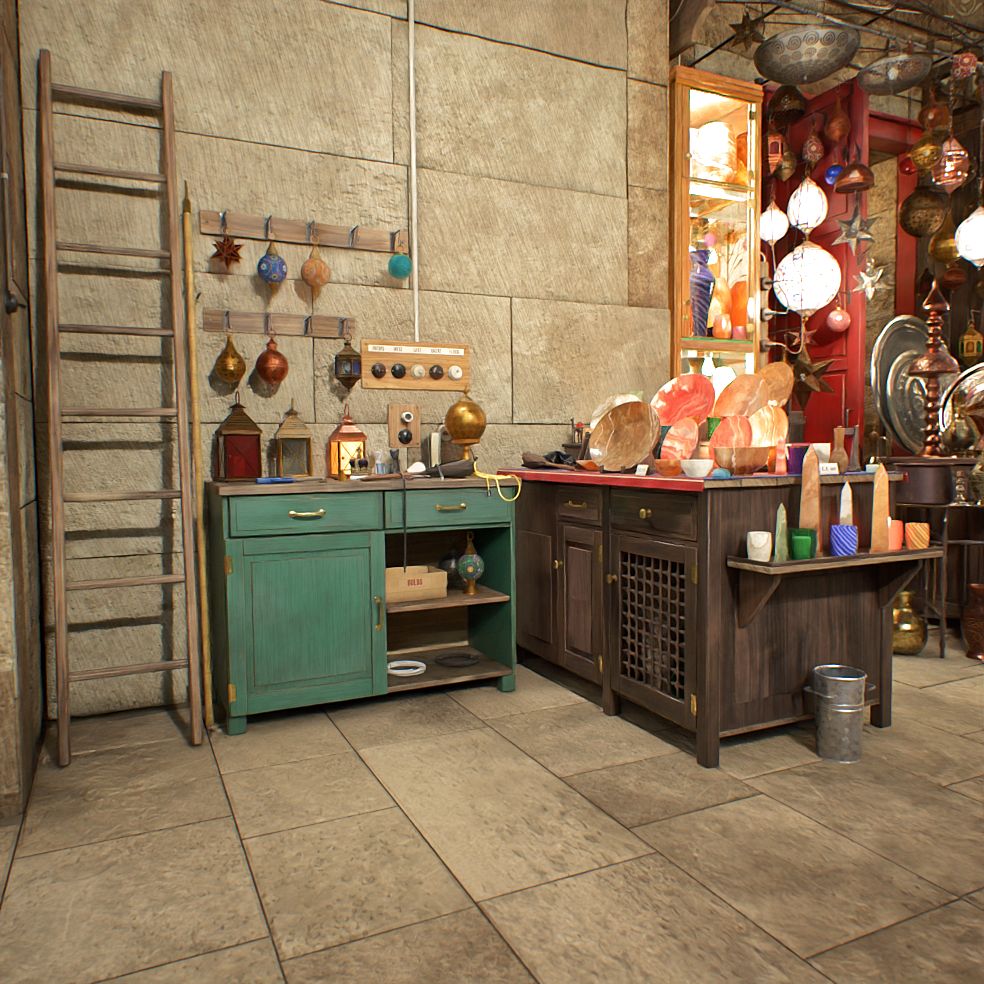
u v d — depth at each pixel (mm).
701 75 3896
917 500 3635
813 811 2067
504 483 3002
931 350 4056
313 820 2045
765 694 2432
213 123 2948
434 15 3297
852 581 2572
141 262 2865
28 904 1679
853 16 5225
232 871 1803
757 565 2225
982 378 4140
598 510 2824
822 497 2502
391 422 3270
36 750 2554
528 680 3246
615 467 2734
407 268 3125
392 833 1972
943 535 3483
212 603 2983
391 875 1779
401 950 1513
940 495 3612
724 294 4182
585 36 3606
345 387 3191
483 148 3417
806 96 4852
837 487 2528
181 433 2660
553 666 3448
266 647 2661
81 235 2778
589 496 2870
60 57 2727
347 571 2768
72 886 1747
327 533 2754
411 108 3249
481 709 2894
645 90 3766
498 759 2431
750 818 2032
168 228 2787
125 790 2238
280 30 3034
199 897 1699
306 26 3074
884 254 5619
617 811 2078
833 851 1864
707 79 3908
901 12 5444
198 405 2836
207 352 2958
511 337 3515
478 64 3392
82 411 2557
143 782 2289
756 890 1705
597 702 2960
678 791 2194
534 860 1837
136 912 1647
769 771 2326
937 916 1604
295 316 3085
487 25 3399
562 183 3597
